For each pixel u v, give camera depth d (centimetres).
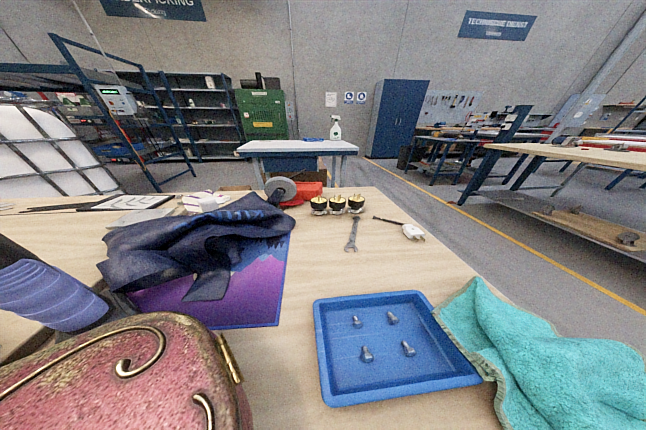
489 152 183.4
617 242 124.1
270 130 383.7
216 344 13.1
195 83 370.7
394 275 27.2
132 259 21.8
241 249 32.1
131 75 351.5
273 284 25.4
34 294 12.8
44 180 112.4
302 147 142.9
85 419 9.0
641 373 13.5
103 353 11.7
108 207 45.1
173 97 348.5
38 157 107.7
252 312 21.7
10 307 12.4
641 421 13.9
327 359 16.3
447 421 14.0
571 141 155.6
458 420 14.1
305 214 44.4
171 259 24.5
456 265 29.1
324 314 21.4
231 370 11.6
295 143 166.0
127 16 305.9
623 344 14.5
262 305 22.5
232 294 23.9
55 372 10.8
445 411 14.5
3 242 11.8
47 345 18.5
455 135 259.2
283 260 29.7
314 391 15.5
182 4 304.3
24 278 12.3
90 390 10.0
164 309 21.9
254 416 14.2
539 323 20.6
